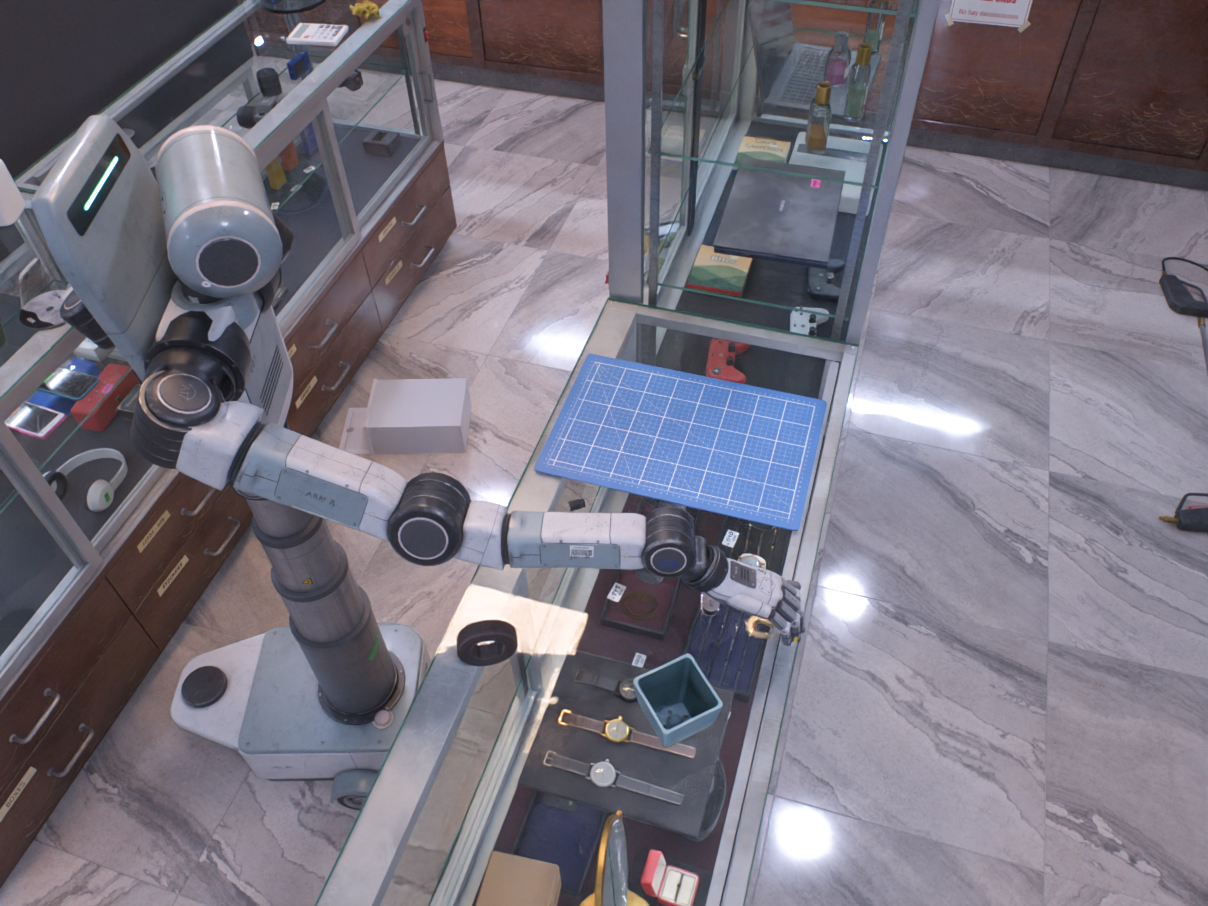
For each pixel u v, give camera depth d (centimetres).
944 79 374.0
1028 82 365.0
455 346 322.2
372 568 262.3
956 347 317.6
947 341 319.6
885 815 214.6
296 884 206.7
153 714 234.1
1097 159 381.1
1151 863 206.1
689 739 151.3
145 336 124.0
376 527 123.0
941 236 358.7
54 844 213.0
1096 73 355.0
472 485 281.4
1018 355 314.5
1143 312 328.0
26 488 188.1
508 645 132.8
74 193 111.6
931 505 273.4
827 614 250.0
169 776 223.4
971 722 229.0
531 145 406.6
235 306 128.1
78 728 213.6
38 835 214.4
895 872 206.2
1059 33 348.8
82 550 203.8
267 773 212.0
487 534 123.1
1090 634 244.4
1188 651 240.4
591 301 336.7
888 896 202.9
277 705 211.3
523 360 317.0
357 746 204.6
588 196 380.2
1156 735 225.7
